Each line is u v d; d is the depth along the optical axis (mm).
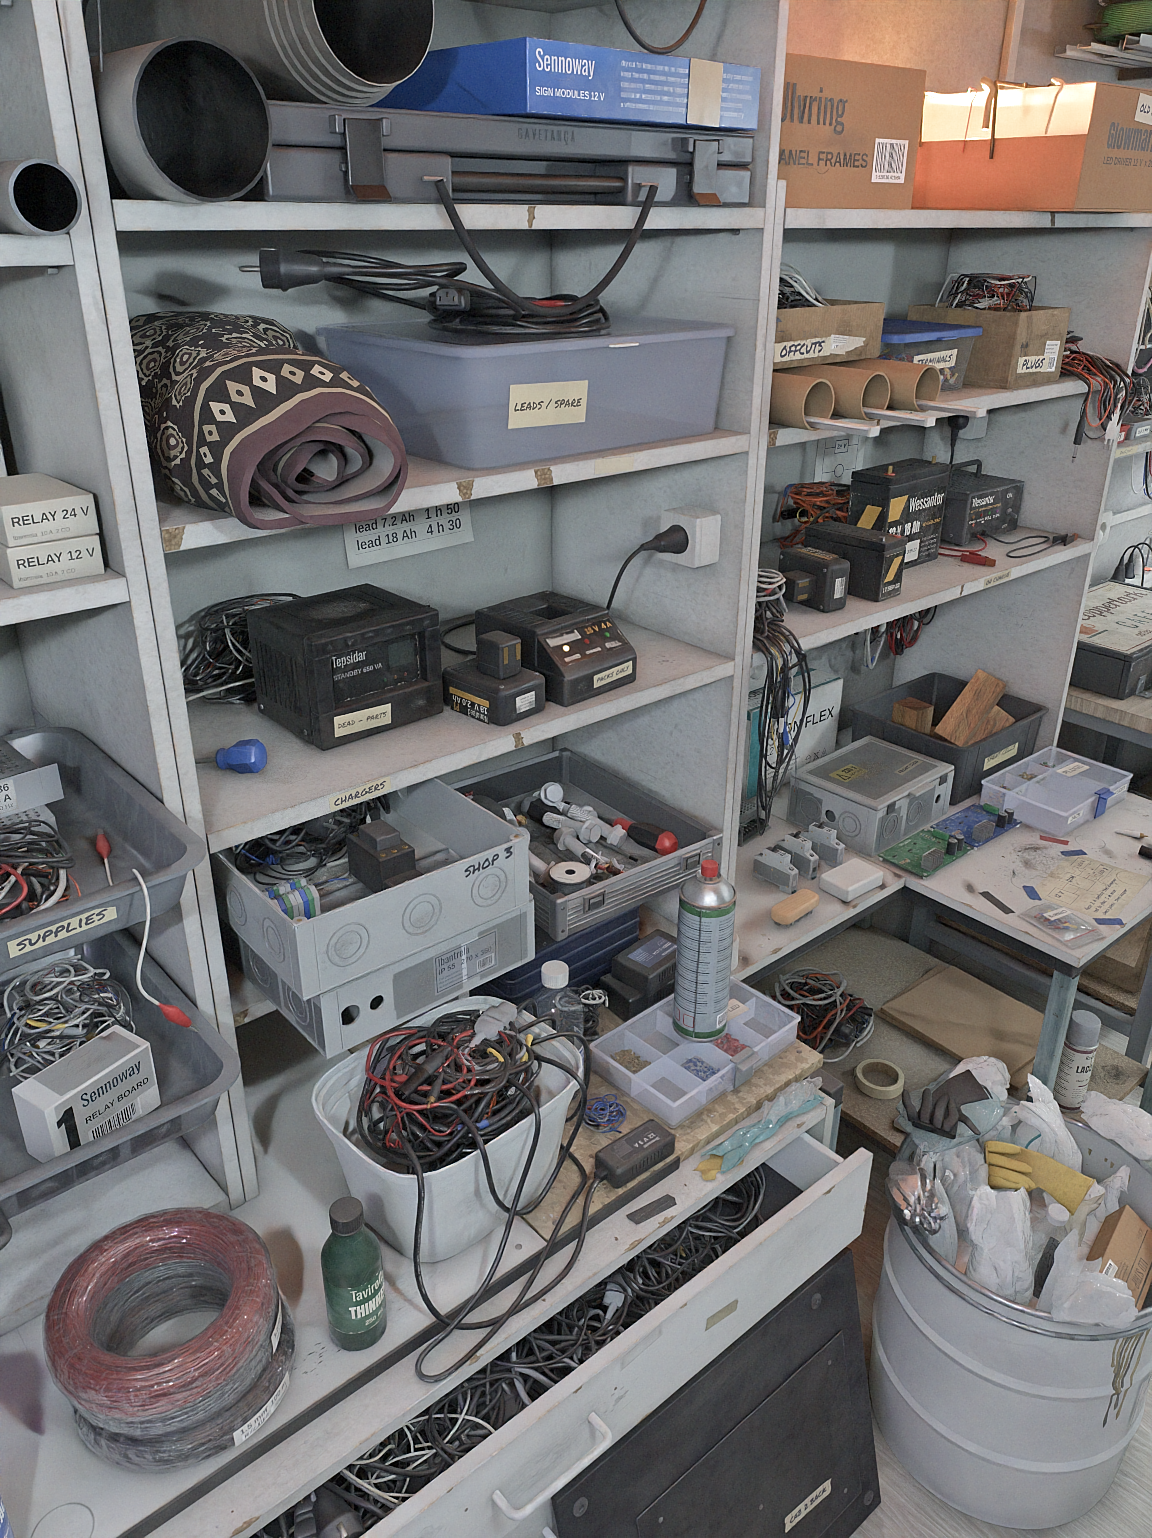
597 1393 1188
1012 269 2152
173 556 1422
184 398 1024
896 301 2183
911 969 2706
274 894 1216
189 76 934
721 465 1504
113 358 930
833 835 1997
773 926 1841
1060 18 2239
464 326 1273
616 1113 1446
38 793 1086
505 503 1732
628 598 1714
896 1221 1758
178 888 994
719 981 1476
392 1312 1191
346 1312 1122
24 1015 1144
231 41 988
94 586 978
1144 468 3015
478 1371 1241
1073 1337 1551
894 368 1617
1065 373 1970
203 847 1001
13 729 1363
